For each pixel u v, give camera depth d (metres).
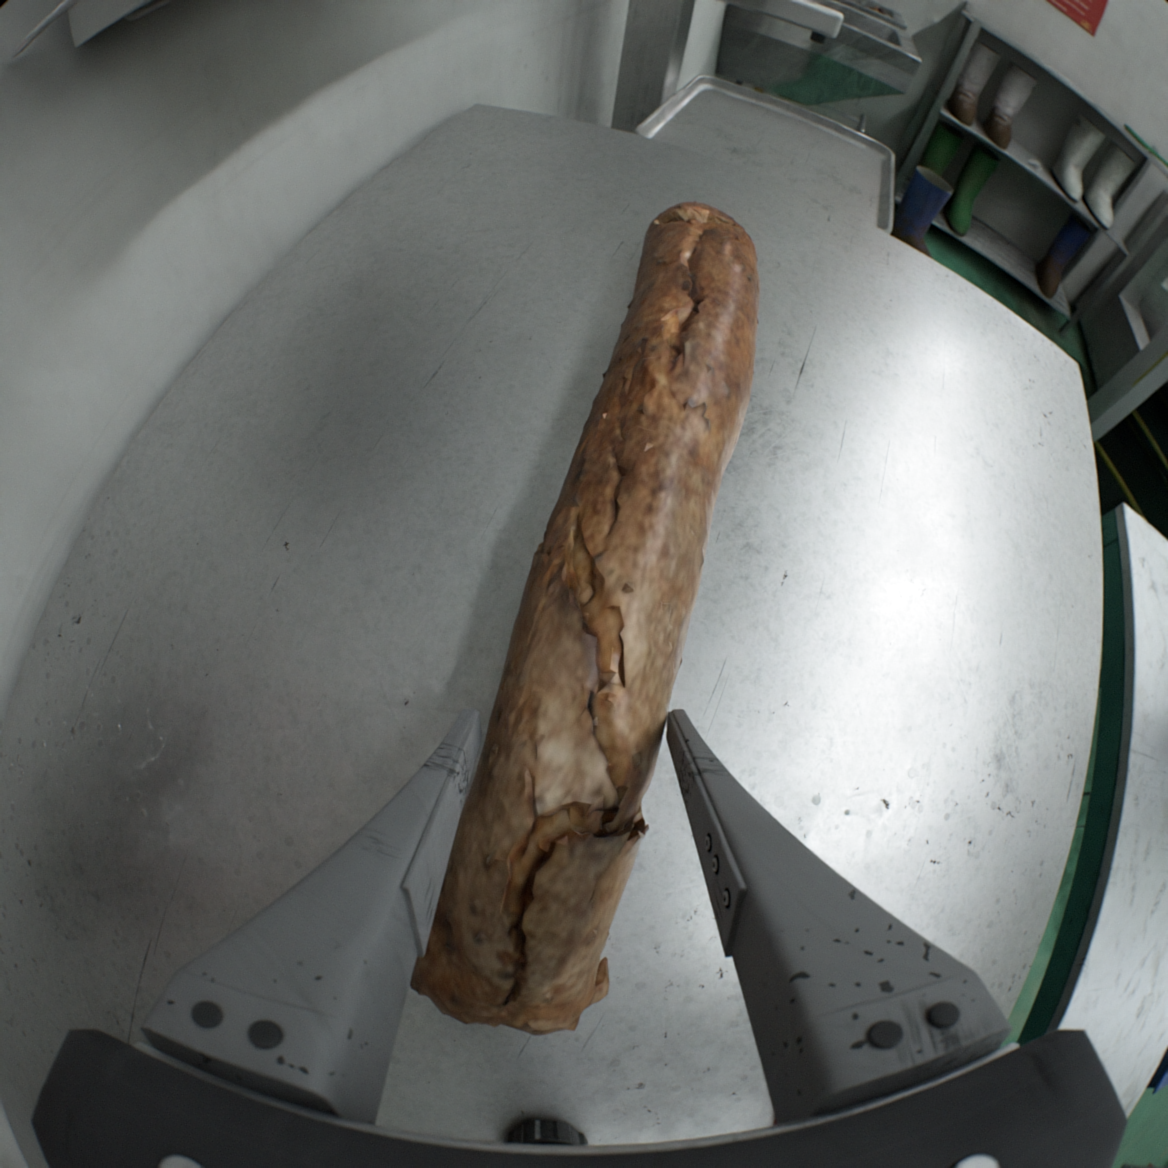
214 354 0.220
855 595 0.207
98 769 0.161
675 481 0.167
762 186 0.290
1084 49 0.563
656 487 0.165
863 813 0.182
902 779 0.186
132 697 0.171
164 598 0.184
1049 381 0.267
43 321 0.128
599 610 0.152
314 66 0.174
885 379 0.244
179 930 0.147
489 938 0.126
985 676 0.201
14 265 0.098
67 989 0.123
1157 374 0.731
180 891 0.152
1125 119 0.715
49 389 0.147
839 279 0.265
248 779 0.169
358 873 0.081
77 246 0.125
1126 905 0.277
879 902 0.172
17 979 0.114
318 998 0.053
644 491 0.164
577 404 0.222
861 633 0.202
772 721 0.190
